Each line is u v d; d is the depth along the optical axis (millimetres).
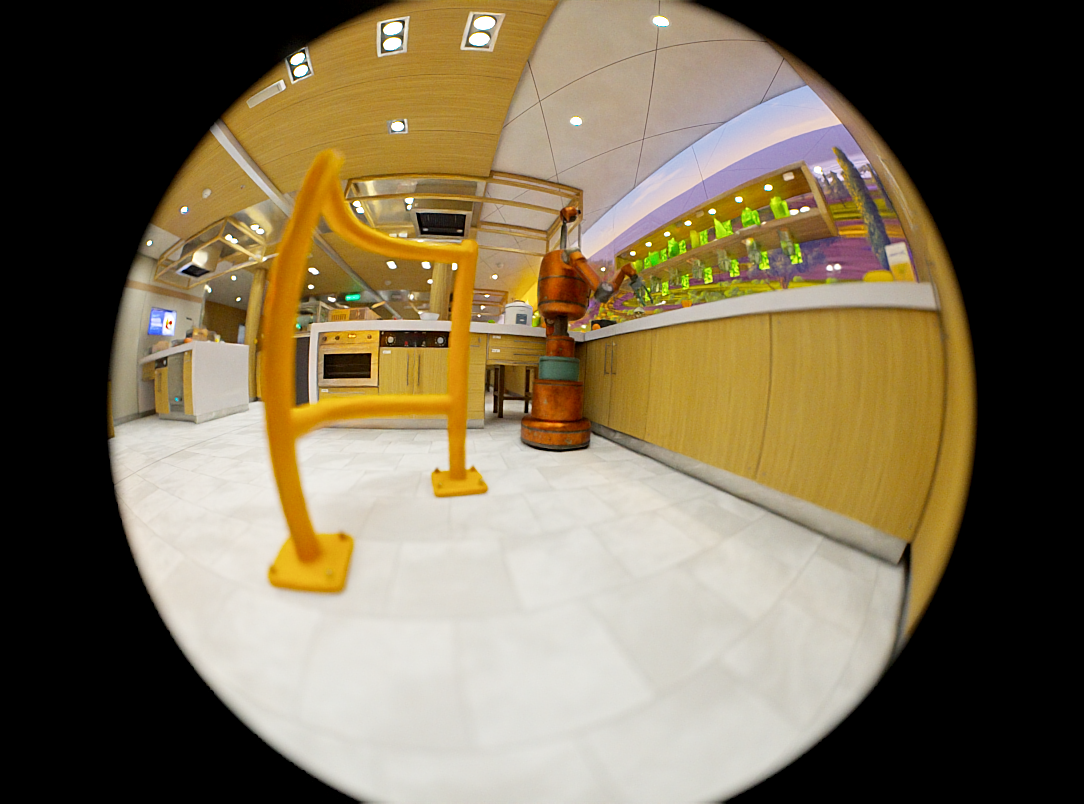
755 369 859
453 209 1981
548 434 1687
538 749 140
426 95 739
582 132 1310
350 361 2143
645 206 1903
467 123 1117
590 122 1182
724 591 448
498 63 557
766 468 796
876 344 330
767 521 722
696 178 1269
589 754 126
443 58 432
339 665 205
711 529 745
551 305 1667
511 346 2198
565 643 369
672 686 234
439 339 1987
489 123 1146
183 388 931
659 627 386
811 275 730
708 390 1116
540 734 170
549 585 543
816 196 426
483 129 1207
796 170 454
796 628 240
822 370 563
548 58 558
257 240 1580
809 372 618
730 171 971
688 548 659
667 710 186
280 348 350
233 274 2132
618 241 2401
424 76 552
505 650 346
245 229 1237
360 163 1259
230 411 1711
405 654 290
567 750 138
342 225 531
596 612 452
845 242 465
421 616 396
